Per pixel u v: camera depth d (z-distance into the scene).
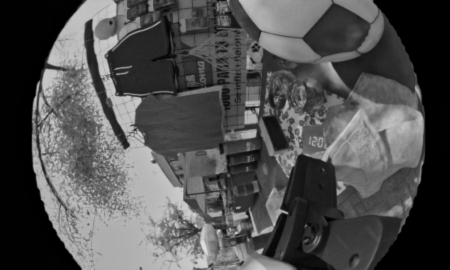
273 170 0.514
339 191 0.170
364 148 0.051
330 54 0.076
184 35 0.579
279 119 0.413
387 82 0.051
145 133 0.753
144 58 0.473
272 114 0.460
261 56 0.542
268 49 0.118
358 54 0.059
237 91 0.895
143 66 0.503
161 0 0.331
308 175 0.056
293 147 0.348
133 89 0.564
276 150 0.357
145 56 0.468
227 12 0.466
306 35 0.062
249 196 2.809
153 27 0.385
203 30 0.584
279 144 0.369
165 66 0.543
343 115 0.130
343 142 0.060
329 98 0.187
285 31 0.068
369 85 0.087
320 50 0.072
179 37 0.579
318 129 0.198
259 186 1.064
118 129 0.838
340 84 0.152
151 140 0.789
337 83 0.159
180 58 0.671
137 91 0.577
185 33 0.571
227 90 0.889
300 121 0.299
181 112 0.723
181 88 0.804
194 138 0.868
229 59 0.744
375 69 0.070
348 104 0.141
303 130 0.245
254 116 2.694
